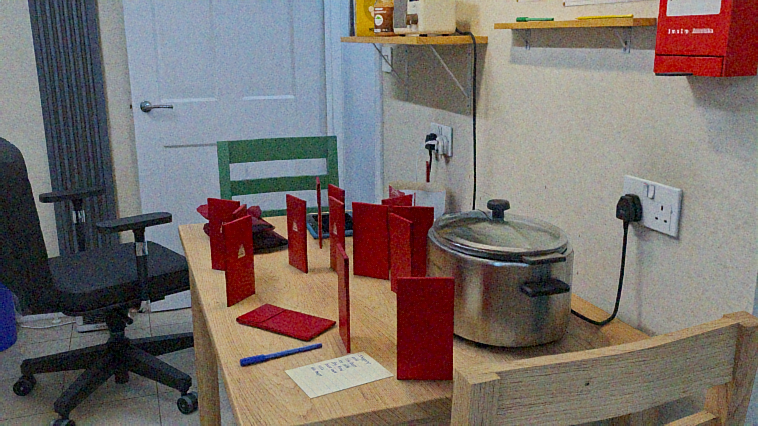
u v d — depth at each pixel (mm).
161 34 3158
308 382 1137
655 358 803
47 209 3275
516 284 1199
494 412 741
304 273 1658
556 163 1594
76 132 3181
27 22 3083
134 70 3149
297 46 3360
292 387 1123
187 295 3455
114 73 3239
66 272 2485
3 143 2162
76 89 3135
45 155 3222
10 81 3111
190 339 2840
